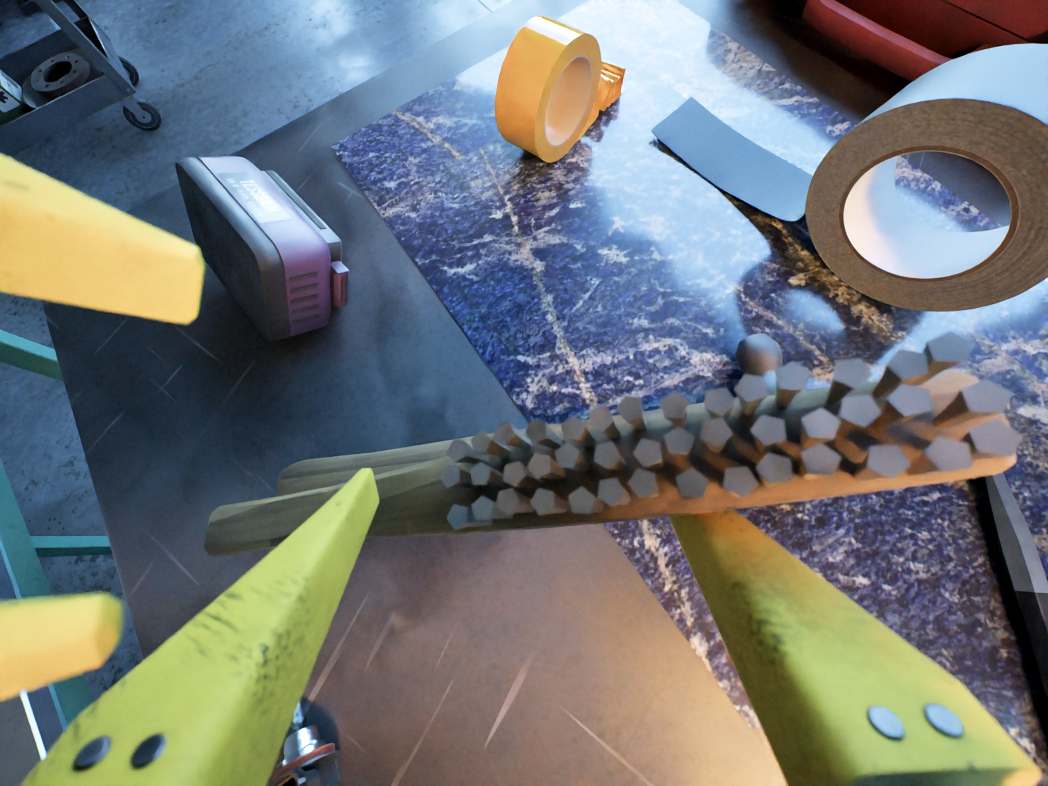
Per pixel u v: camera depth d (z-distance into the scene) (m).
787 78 0.364
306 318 0.294
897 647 0.077
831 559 0.242
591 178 0.348
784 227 0.316
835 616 0.083
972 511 0.244
